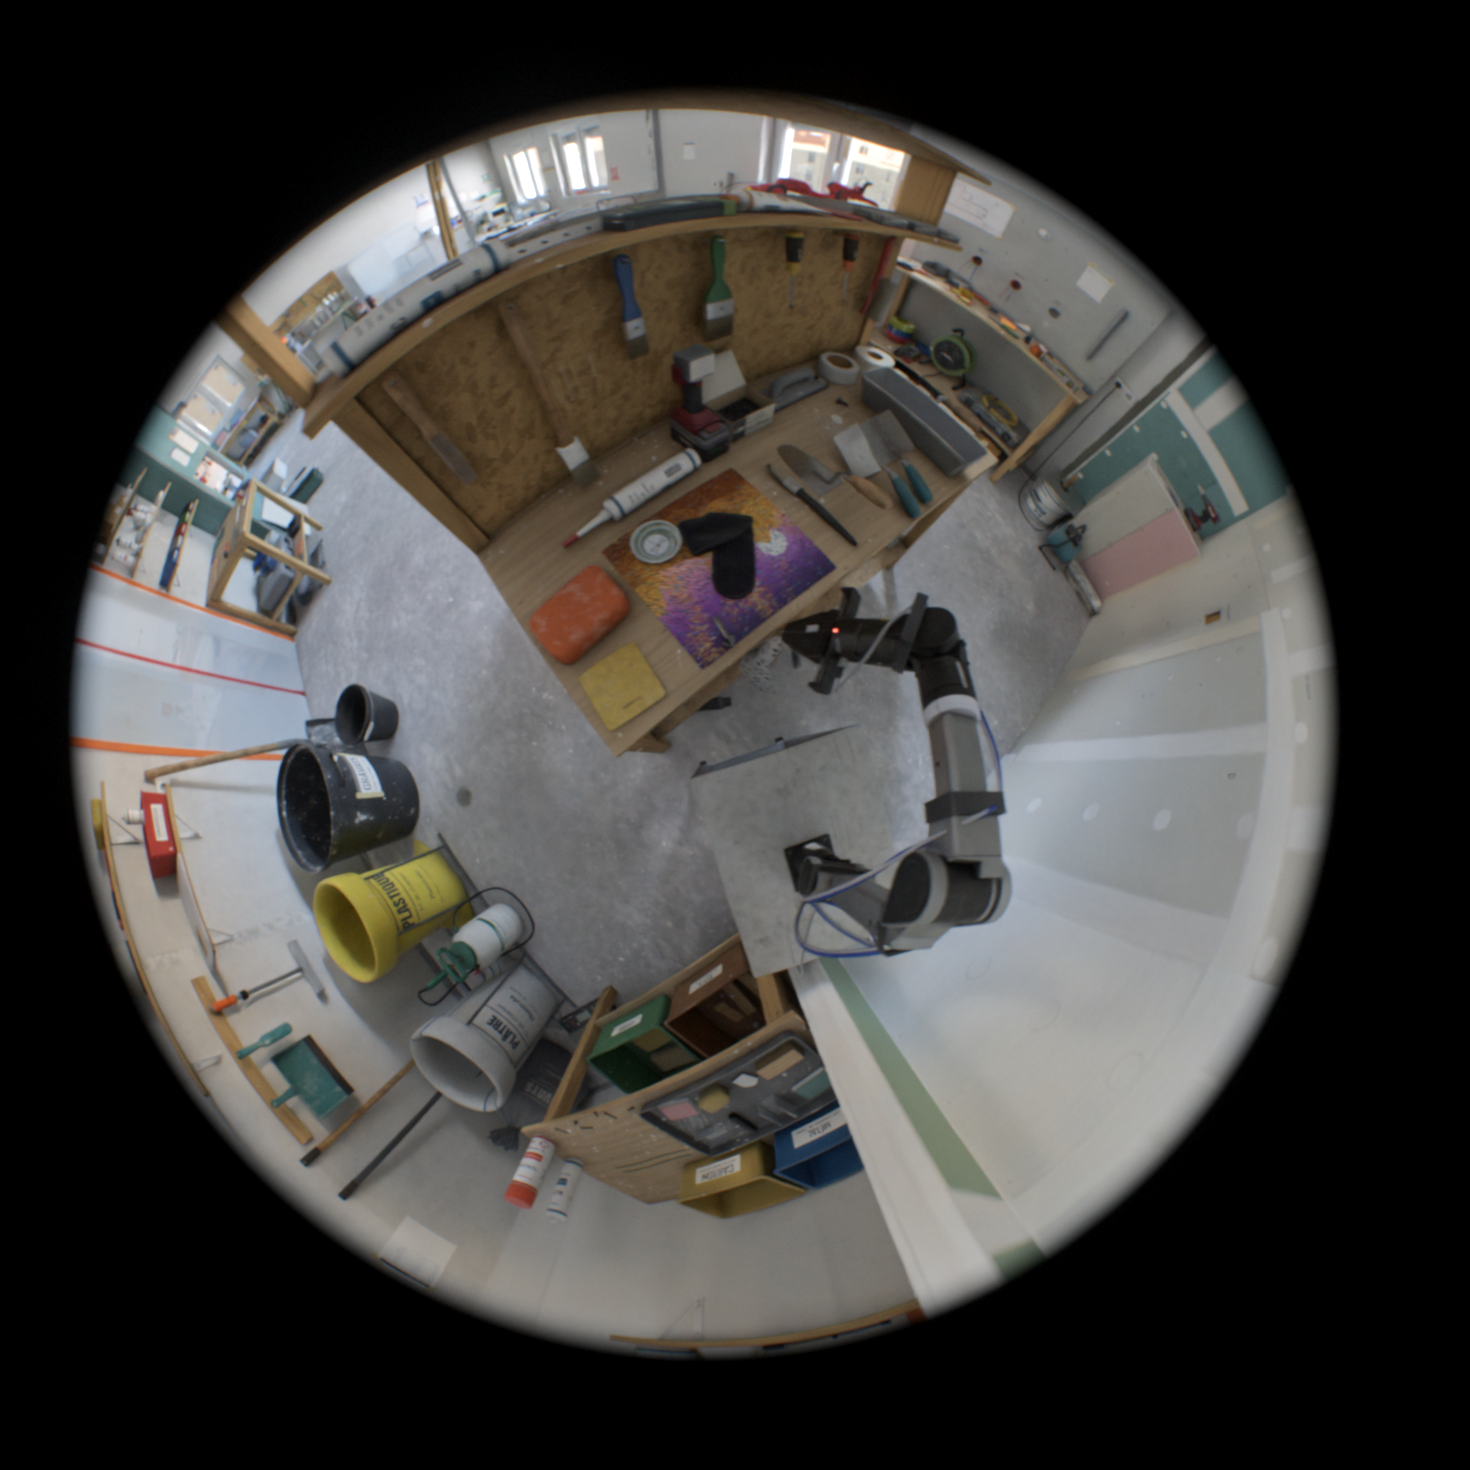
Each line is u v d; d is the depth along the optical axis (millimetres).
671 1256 251
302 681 1458
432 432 353
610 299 341
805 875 515
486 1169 562
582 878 1367
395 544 1520
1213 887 197
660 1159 502
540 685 1436
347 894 740
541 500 681
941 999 692
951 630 316
